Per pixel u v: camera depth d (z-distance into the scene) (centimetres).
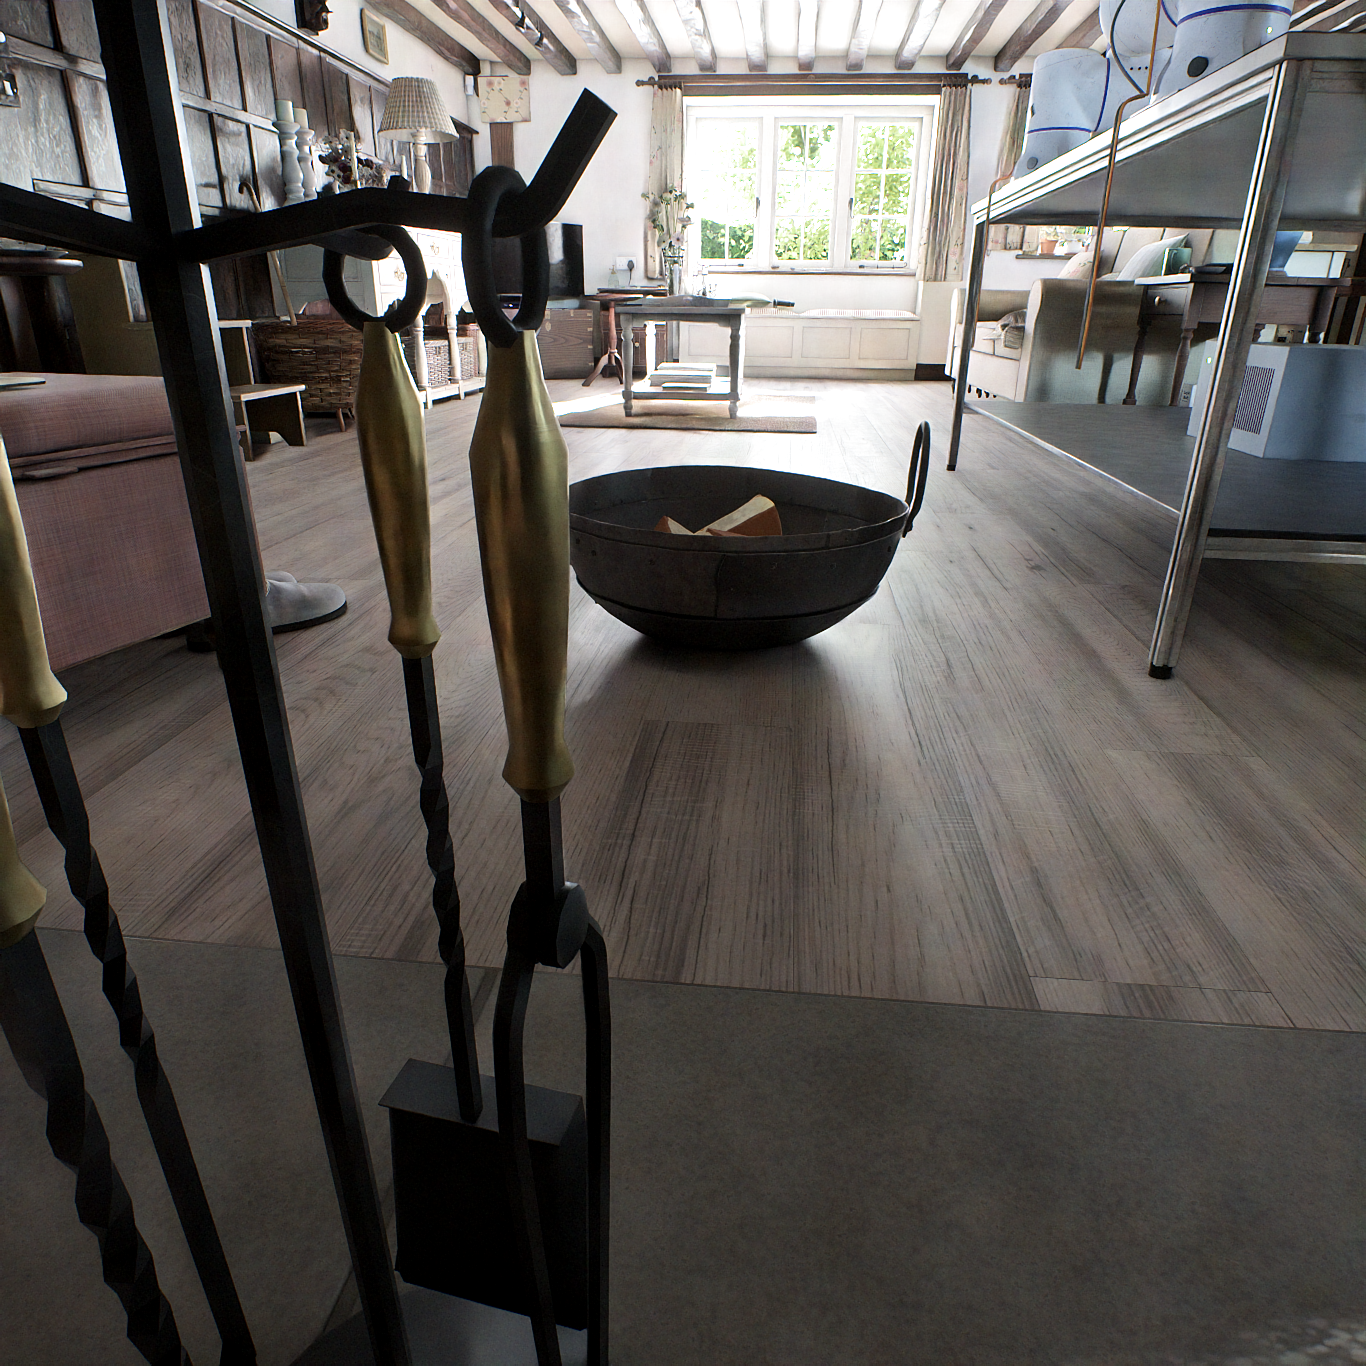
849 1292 48.0
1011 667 135.0
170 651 137.3
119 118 17.8
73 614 102.5
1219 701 124.0
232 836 89.8
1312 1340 45.5
